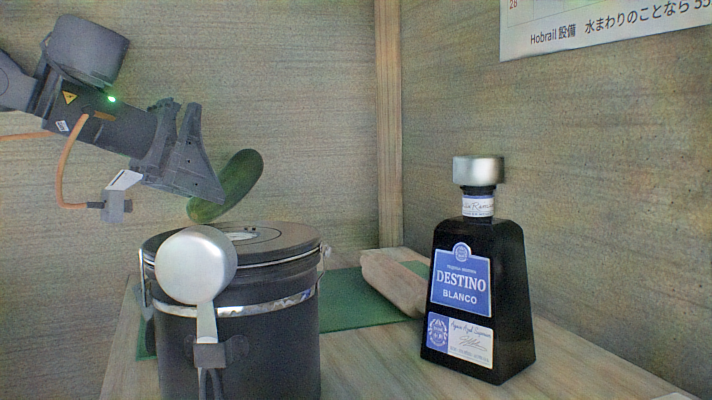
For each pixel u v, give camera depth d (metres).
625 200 0.490
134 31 0.880
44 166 0.865
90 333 0.917
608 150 0.505
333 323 0.585
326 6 0.969
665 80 0.442
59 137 0.866
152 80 0.897
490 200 0.454
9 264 0.867
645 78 0.460
